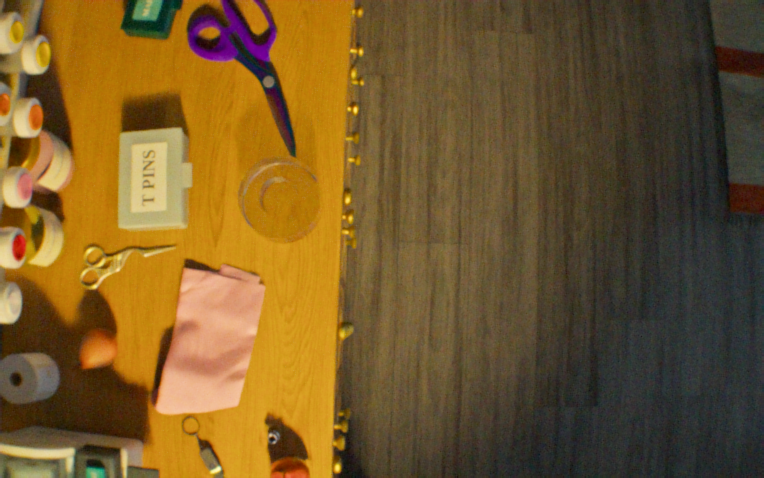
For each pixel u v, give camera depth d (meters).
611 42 1.787
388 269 1.710
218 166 0.769
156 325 0.748
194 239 0.759
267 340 0.747
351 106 1.107
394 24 1.785
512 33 1.785
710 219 1.732
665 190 1.739
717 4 1.803
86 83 0.780
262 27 0.789
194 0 0.793
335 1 0.793
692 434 1.664
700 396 1.676
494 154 1.745
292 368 0.744
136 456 0.699
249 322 0.742
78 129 0.773
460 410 1.671
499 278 1.709
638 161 1.748
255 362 0.744
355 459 1.655
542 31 1.787
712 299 1.706
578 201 1.733
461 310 1.699
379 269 1.710
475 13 1.791
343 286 1.409
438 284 1.706
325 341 0.748
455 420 1.668
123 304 0.750
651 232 1.726
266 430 0.736
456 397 1.675
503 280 1.709
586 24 1.792
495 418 1.669
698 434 1.664
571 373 1.683
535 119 1.757
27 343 0.743
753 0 1.808
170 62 0.783
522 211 1.729
